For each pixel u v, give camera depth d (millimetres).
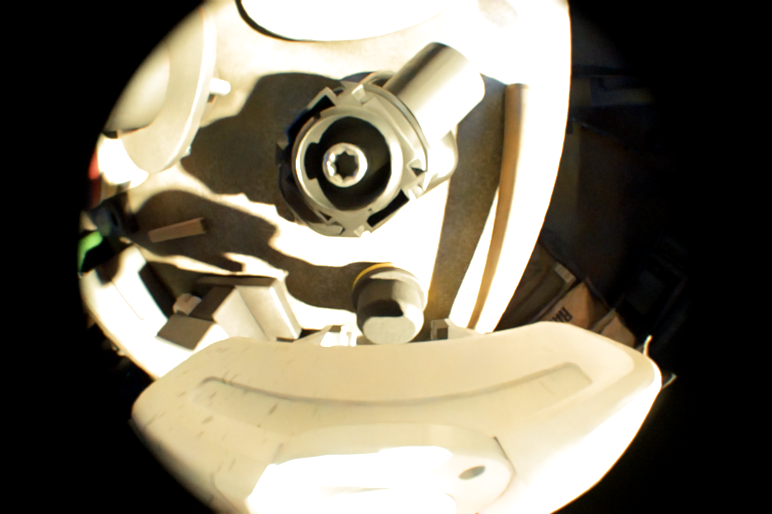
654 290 823
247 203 151
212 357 59
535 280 688
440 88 59
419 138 69
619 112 559
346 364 68
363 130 66
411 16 76
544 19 63
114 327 102
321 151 69
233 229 163
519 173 116
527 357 59
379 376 60
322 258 182
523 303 734
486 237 172
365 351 78
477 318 185
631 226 981
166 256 179
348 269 189
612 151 708
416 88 59
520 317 784
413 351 76
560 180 857
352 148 51
